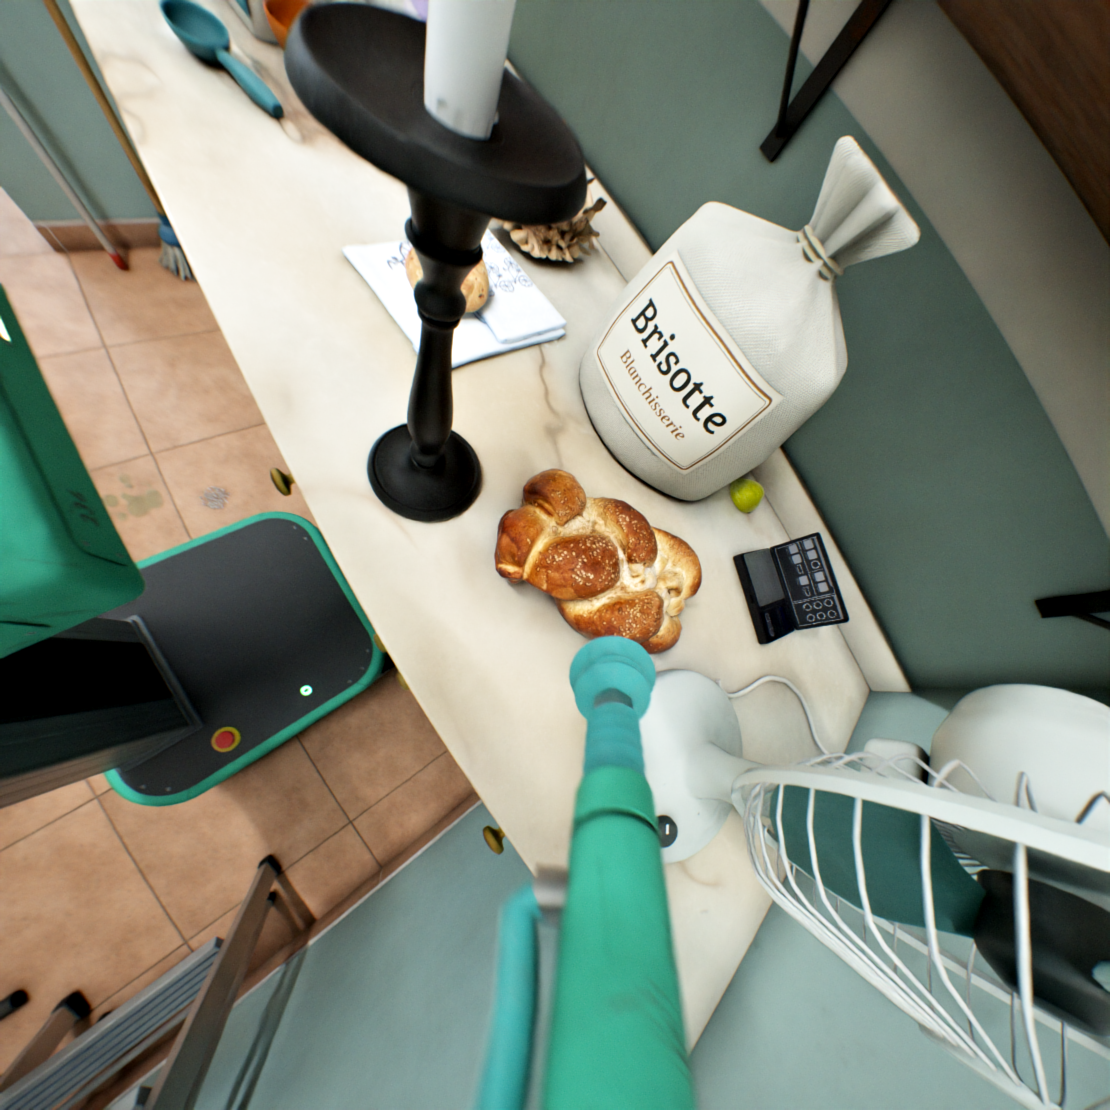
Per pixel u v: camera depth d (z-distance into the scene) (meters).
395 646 0.256
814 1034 0.231
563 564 0.269
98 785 0.648
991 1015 0.190
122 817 0.652
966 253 0.271
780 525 0.526
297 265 0.299
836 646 0.511
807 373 0.251
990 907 0.111
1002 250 0.254
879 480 0.409
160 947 0.617
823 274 0.237
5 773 0.283
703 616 0.402
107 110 0.658
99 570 0.177
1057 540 0.303
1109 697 0.305
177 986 0.479
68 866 0.591
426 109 0.087
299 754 0.837
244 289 0.272
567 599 0.280
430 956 0.503
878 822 0.131
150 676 0.548
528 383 0.383
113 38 0.271
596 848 0.054
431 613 0.274
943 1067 0.182
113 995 0.565
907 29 0.231
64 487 0.178
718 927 0.303
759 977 0.285
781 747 0.402
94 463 0.788
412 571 0.277
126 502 0.802
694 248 0.245
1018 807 0.066
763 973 0.286
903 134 0.263
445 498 0.292
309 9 0.071
